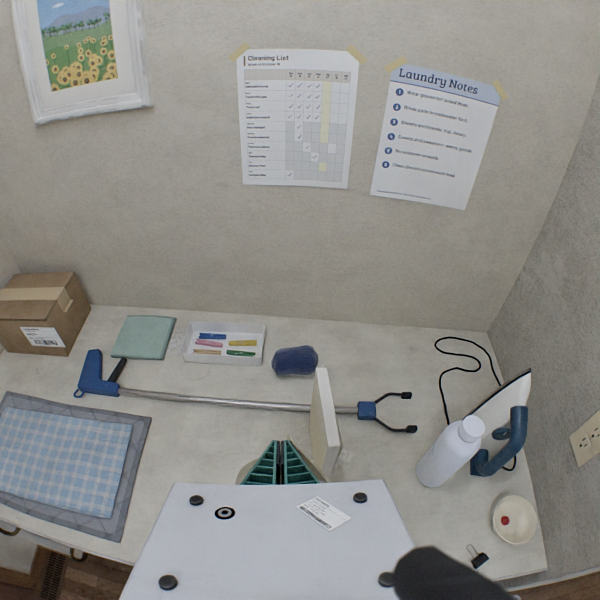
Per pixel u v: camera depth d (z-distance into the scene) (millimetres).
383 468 698
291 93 563
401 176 669
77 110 558
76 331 896
